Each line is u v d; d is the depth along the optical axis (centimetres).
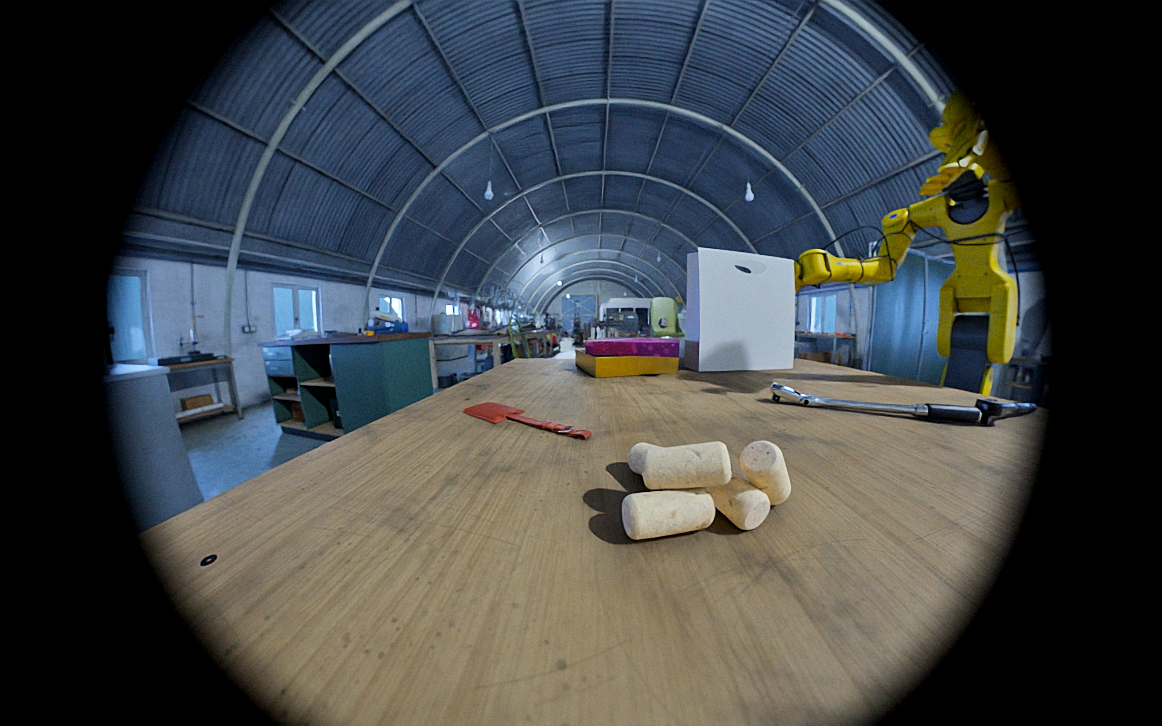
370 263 416.1
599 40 247.4
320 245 308.4
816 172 314.8
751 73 240.9
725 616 6.8
